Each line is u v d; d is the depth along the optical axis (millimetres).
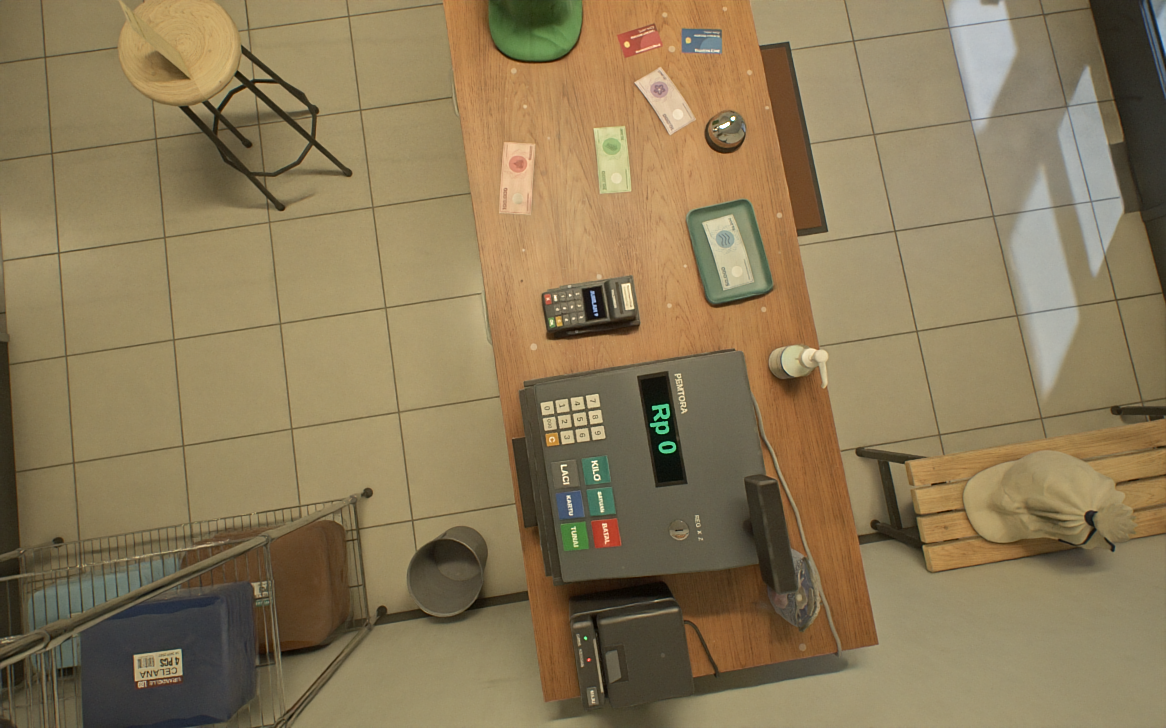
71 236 2028
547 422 910
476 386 1996
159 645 1135
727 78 1117
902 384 2019
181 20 1418
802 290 1076
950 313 2047
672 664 871
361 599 1918
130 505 1938
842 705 1010
